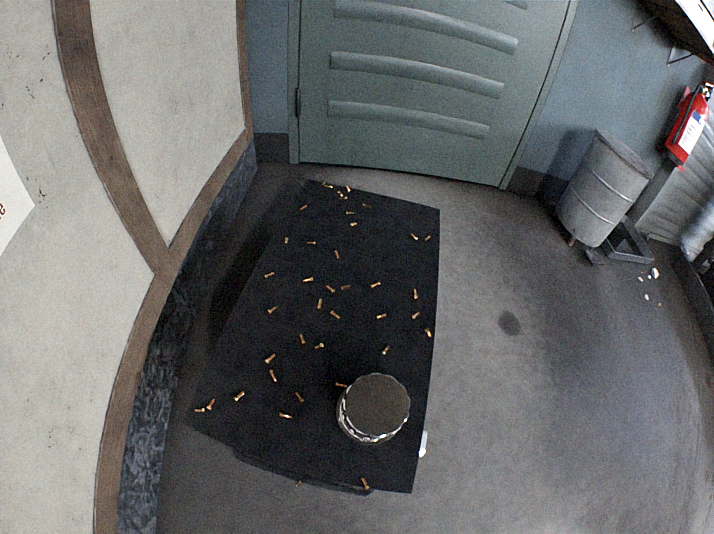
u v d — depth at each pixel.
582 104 0.723
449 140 0.931
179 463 0.377
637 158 0.602
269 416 0.281
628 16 0.385
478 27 0.605
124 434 0.283
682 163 0.607
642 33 0.404
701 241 1.065
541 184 1.033
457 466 0.436
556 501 0.353
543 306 0.708
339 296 0.398
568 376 0.564
